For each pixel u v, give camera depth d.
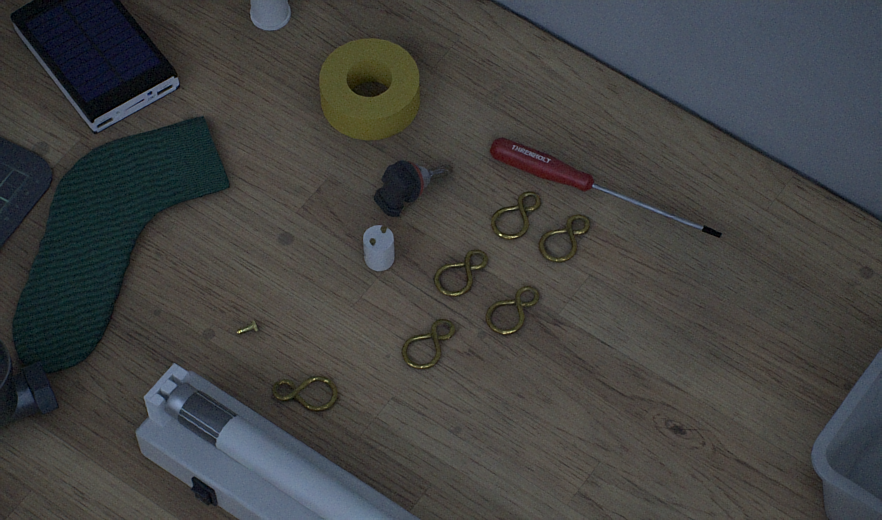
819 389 1.546
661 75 1.657
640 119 1.658
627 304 1.579
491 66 1.682
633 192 1.626
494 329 1.564
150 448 1.492
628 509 1.500
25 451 1.521
